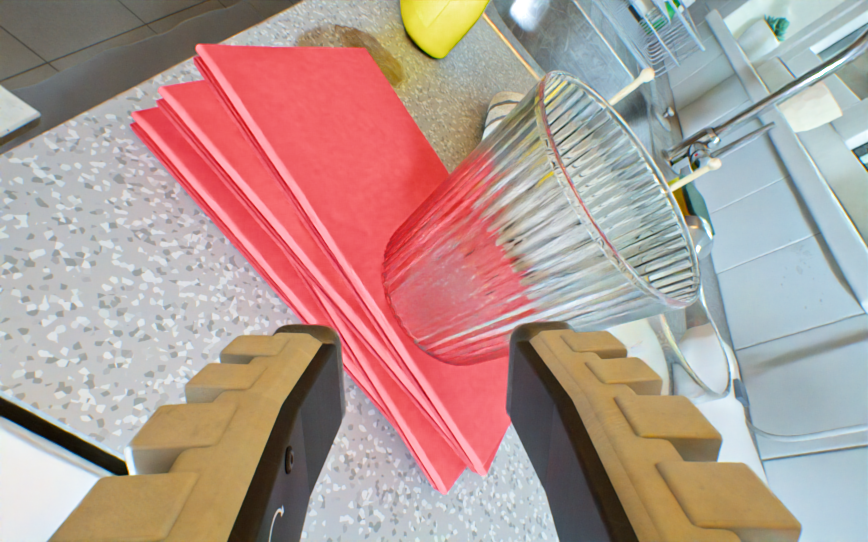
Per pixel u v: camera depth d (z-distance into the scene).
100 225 0.161
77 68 1.112
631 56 1.068
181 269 0.173
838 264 0.568
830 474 0.439
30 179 0.152
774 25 1.113
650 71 0.419
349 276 0.179
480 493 0.222
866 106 0.906
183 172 0.182
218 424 0.061
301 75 0.205
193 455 0.056
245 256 0.190
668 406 0.065
